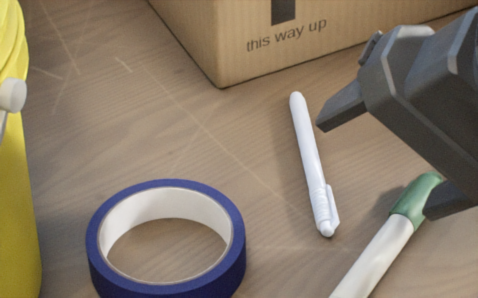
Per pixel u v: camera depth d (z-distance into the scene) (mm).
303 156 765
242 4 790
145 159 780
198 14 807
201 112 814
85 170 774
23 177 631
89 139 796
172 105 820
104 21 896
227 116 810
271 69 838
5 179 601
